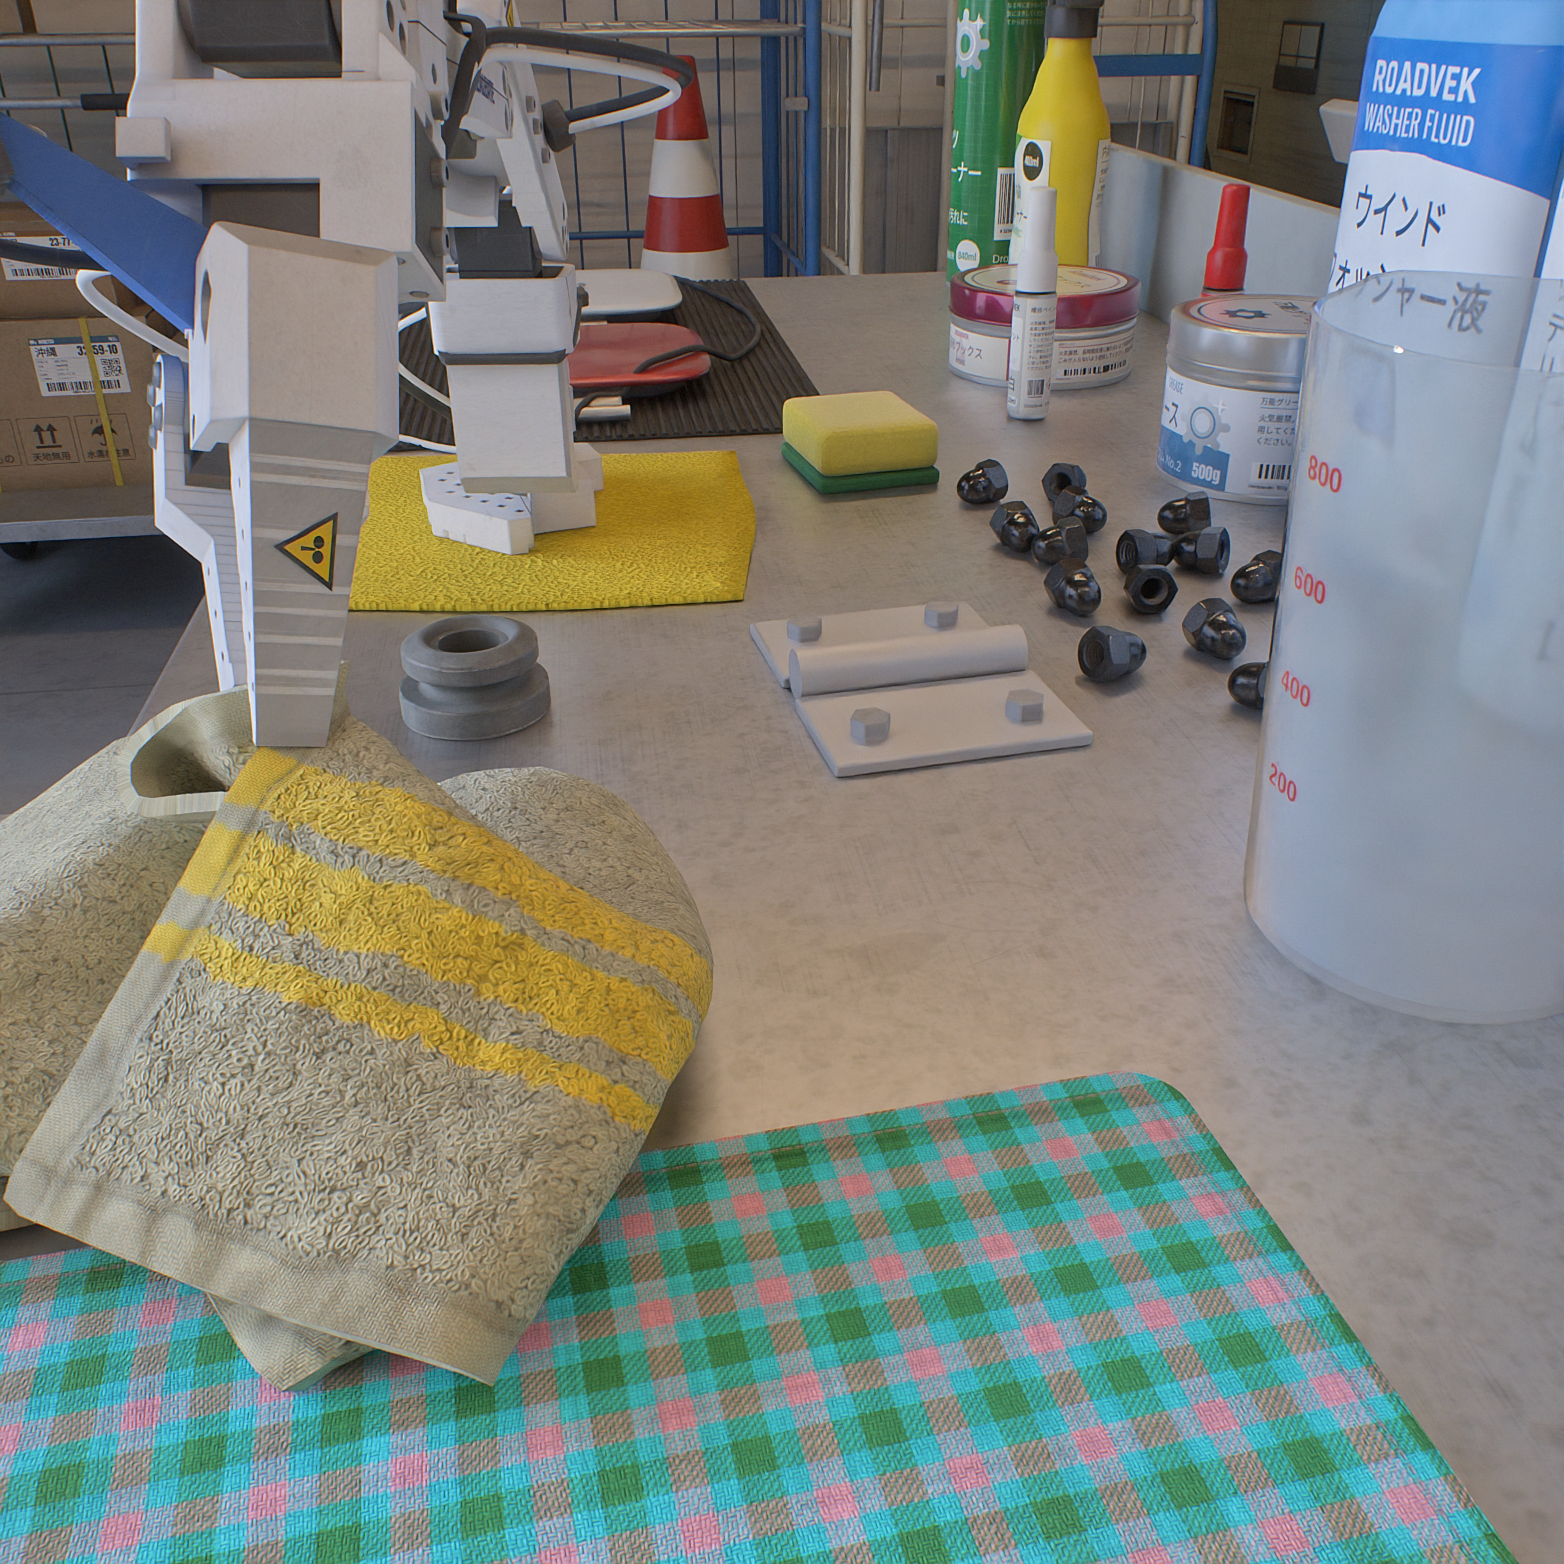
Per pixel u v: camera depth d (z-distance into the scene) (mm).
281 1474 236
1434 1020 342
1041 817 425
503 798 344
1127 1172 294
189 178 300
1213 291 773
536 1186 255
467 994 275
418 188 306
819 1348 257
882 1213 285
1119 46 3031
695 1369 253
